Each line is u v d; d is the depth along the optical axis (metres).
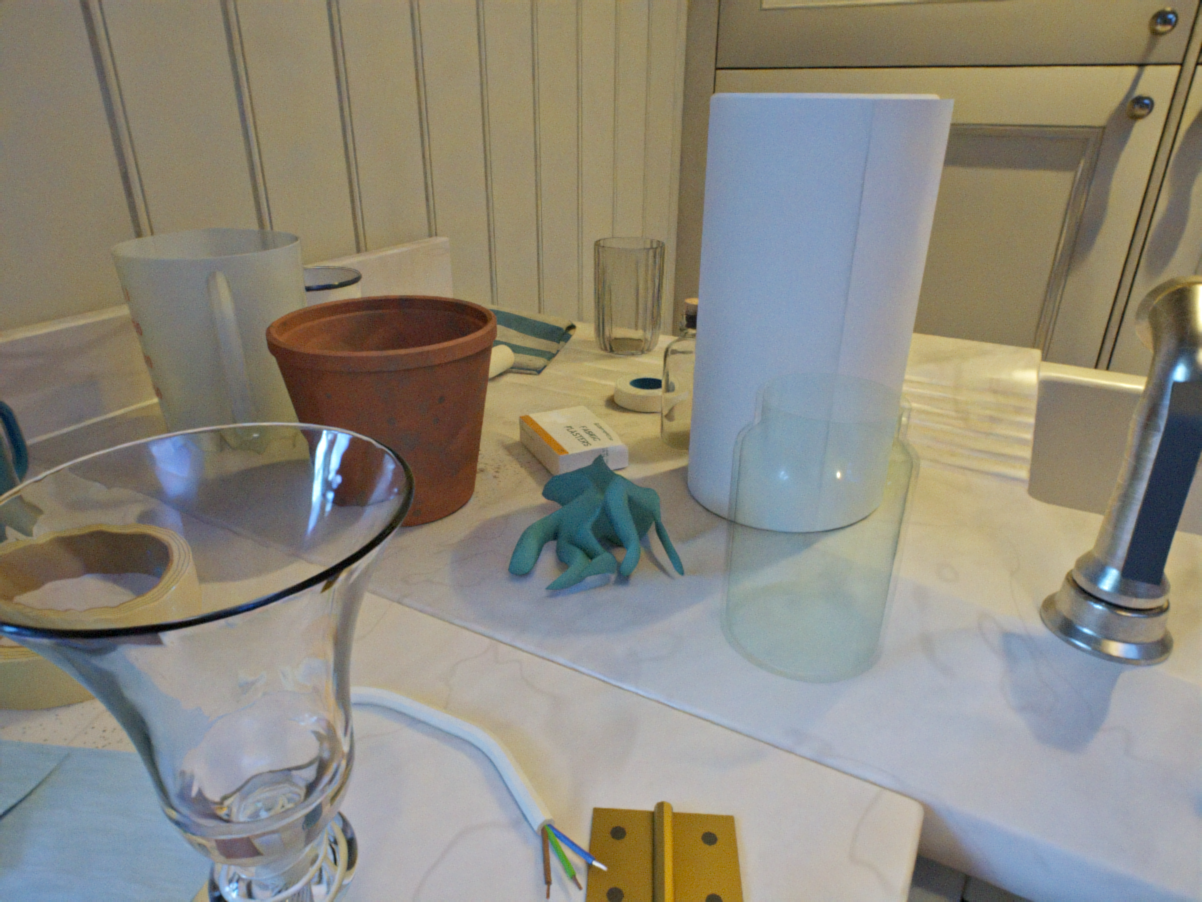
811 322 0.386
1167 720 0.308
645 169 1.331
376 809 0.267
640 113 1.273
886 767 0.285
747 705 0.314
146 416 0.589
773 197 0.369
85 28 0.539
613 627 0.359
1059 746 0.295
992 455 0.541
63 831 0.255
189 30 0.602
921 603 0.378
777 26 1.289
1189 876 0.246
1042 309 1.263
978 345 0.773
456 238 0.932
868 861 0.250
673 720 0.306
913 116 0.353
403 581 0.392
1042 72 1.141
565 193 1.124
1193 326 0.307
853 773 0.285
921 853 0.282
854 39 1.242
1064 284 1.228
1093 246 1.188
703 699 0.317
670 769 0.283
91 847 0.250
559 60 1.043
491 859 0.250
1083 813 0.267
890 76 1.236
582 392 0.644
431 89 0.844
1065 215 1.202
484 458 0.525
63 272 0.559
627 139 1.253
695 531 0.439
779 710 0.311
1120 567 0.336
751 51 1.322
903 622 0.364
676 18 1.316
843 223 0.366
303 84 0.702
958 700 0.317
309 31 0.696
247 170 0.671
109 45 0.556
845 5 1.232
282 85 0.683
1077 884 0.256
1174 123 1.090
